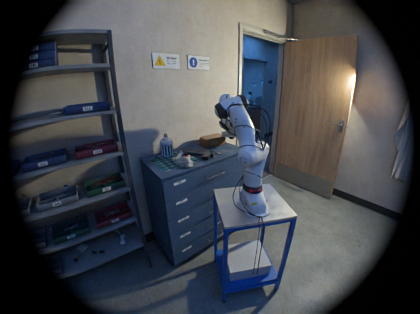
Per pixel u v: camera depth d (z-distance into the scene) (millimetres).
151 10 1231
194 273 1401
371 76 1749
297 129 2468
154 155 1510
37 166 838
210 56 1653
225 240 961
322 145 2232
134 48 1237
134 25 1192
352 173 2135
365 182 2021
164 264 1478
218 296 1214
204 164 1323
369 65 1736
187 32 1453
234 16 1702
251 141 959
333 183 2203
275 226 1889
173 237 1283
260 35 2027
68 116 862
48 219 1121
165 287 1278
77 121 1129
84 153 982
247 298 1190
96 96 1167
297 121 2443
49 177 1086
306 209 2126
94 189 1132
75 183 1204
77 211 1250
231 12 1668
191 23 1452
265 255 1281
